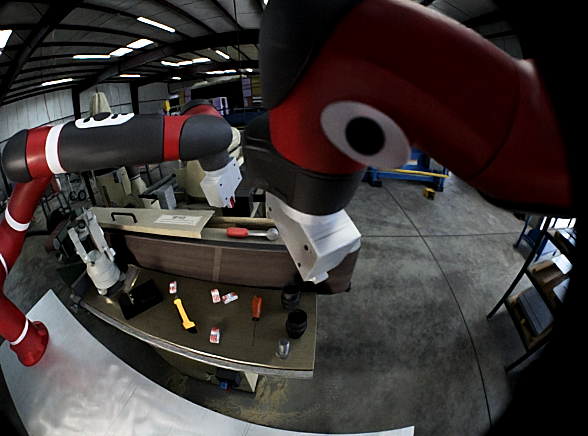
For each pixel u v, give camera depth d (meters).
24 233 0.346
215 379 0.783
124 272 0.630
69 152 0.220
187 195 1.291
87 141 0.230
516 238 1.079
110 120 0.246
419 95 0.050
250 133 0.159
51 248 0.842
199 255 0.551
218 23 6.203
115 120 0.250
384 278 1.430
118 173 1.973
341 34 0.053
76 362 0.308
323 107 0.086
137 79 15.905
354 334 1.069
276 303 0.501
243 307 0.499
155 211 0.661
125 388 0.288
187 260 0.574
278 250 0.486
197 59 12.947
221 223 0.623
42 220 3.228
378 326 1.068
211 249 0.529
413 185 3.007
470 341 0.599
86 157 0.240
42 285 1.460
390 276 1.432
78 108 10.540
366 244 1.851
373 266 1.578
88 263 0.479
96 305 0.484
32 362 0.223
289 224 0.227
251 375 0.733
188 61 13.142
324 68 0.070
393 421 0.445
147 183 4.248
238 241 0.551
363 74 0.061
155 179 4.430
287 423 0.630
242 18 5.809
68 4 1.227
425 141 0.066
